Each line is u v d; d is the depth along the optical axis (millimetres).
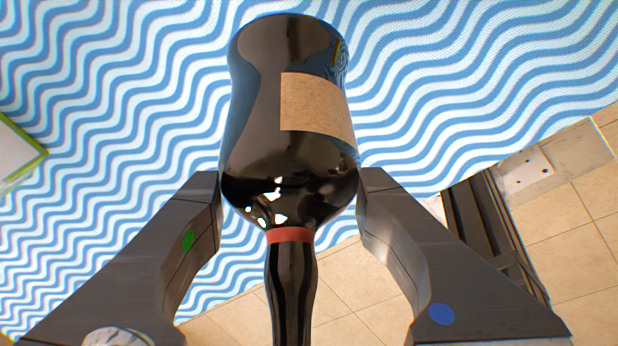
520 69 320
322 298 1617
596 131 624
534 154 650
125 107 398
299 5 322
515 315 108
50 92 403
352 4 315
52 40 373
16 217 510
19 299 606
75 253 528
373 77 342
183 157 419
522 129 345
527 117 339
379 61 334
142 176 441
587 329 1473
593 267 1327
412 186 392
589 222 1242
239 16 334
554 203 1228
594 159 648
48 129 428
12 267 566
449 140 361
